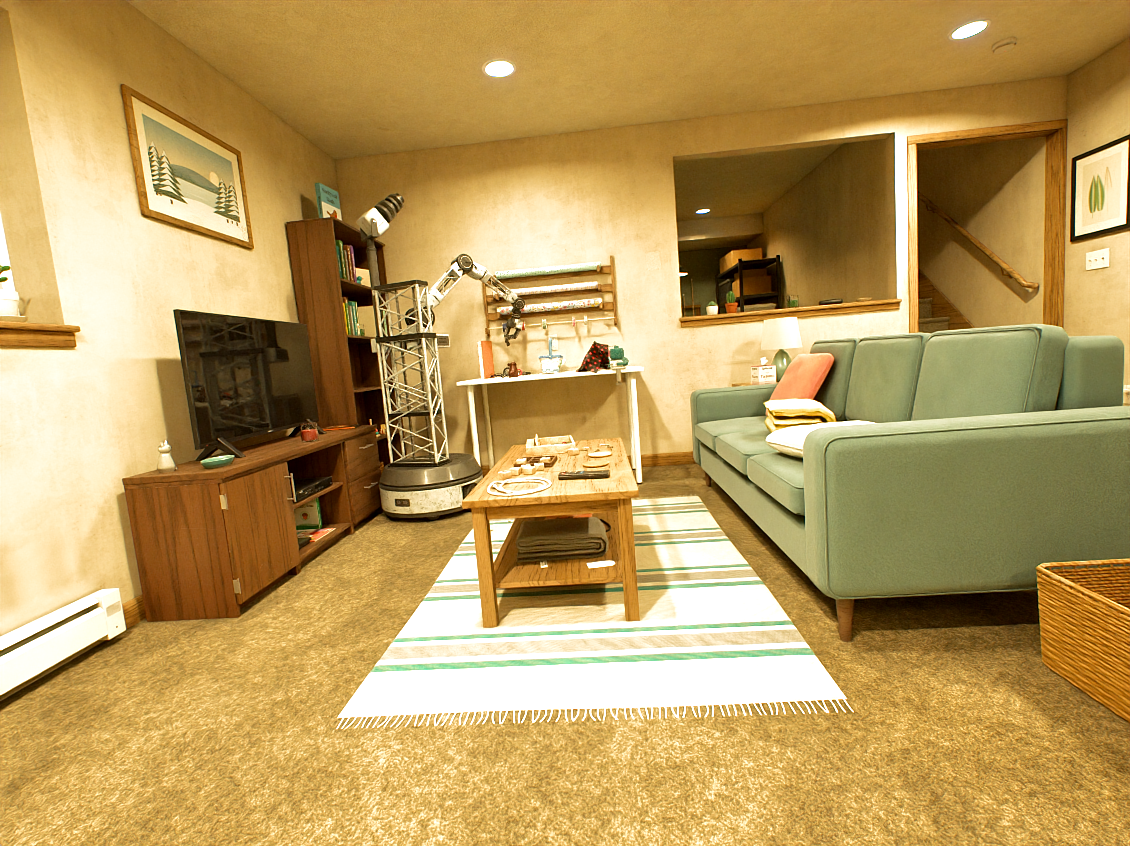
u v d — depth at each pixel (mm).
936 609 1667
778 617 1688
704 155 3889
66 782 1227
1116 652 1143
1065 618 1270
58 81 1910
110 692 1586
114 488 2011
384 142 3798
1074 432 1378
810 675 1383
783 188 5760
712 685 1376
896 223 3809
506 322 4071
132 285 2157
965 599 1713
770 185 5610
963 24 2917
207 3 2286
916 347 2093
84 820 1111
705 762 1129
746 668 1436
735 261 6710
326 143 3736
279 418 2754
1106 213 3419
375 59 2792
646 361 4035
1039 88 3652
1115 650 1147
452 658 1607
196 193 2538
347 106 3251
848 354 2649
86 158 1997
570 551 1959
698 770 1109
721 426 2943
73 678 1684
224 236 2698
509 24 2596
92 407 1947
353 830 1032
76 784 1218
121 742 1352
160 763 1264
